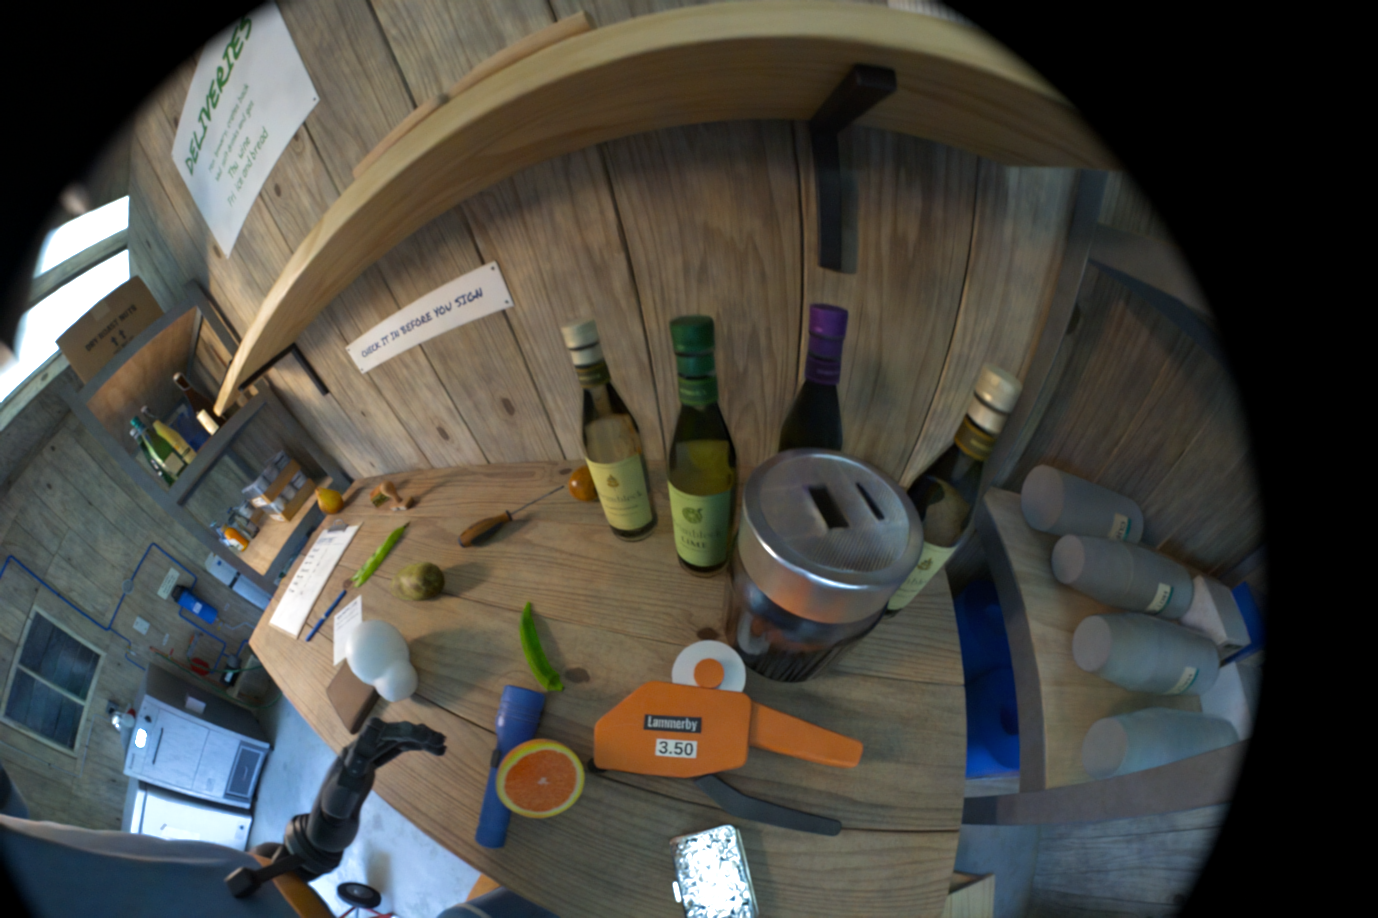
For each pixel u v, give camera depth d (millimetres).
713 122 116
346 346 451
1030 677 165
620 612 377
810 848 198
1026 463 226
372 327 410
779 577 181
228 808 967
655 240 247
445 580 482
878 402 304
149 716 622
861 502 176
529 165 180
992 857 406
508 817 263
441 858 938
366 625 363
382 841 1000
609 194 210
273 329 256
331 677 437
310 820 182
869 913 143
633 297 315
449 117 66
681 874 210
